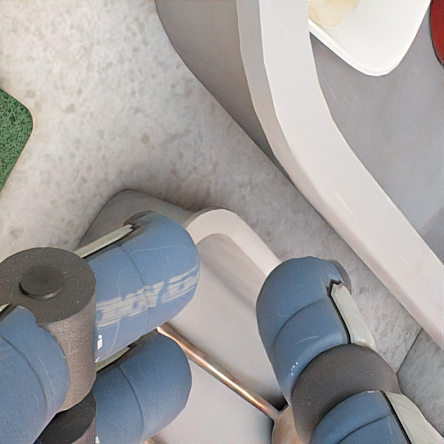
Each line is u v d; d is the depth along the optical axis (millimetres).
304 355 140
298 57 264
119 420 143
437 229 546
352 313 146
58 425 136
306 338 141
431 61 518
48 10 371
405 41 429
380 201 302
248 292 437
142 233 137
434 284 331
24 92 373
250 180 460
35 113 378
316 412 133
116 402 144
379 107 501
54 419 137
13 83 369
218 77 371
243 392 462
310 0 442
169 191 431
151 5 400
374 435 123
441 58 514
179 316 449
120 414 143
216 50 346
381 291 546
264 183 467
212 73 375
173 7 374
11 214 383
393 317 559
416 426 126
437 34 503
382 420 125
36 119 379
